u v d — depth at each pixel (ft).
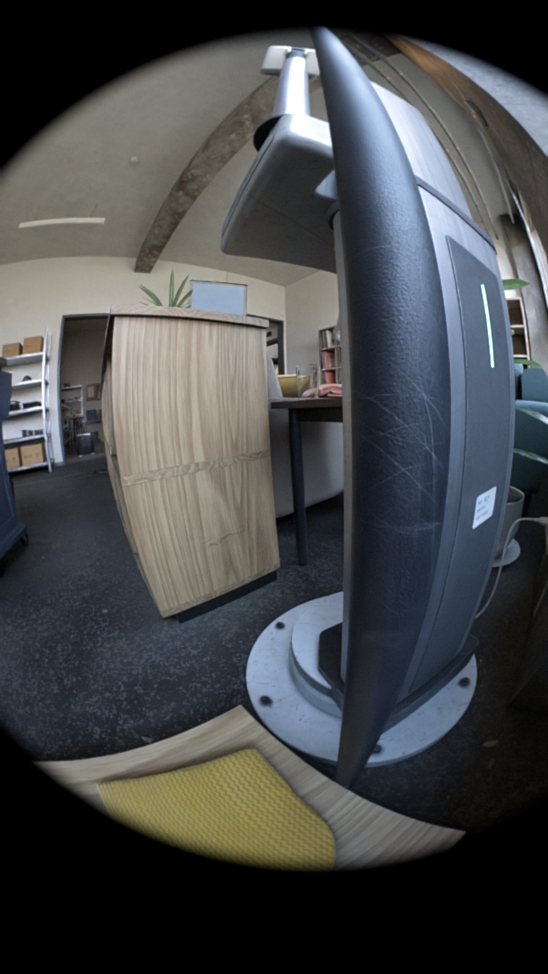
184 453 1.814
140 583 2.279
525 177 0.779
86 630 1.367
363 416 0.187
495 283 0.666
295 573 2.738
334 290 14.373
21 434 6.814
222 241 1.039
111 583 2.151
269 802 0.247
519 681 0.860
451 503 0.614
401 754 0.635
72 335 15.897
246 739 0.565
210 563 2.014
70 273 7.067
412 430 0.168
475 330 0.589
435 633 0.728
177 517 1.796
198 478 1.911
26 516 3.218
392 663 0.207
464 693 0.941
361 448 0.193
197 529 1.922
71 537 2.928
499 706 0.815
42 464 7.035
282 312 17.413
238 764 0.394
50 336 7.194
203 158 3.913
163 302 11.428
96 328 17.285
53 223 3.341
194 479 1.887
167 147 3.292
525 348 8.125
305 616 1.519
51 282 6.407
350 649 0.235
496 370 0.672
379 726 0.244
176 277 11.590
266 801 0.249
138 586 2.220
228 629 1.839
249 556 2.307
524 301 7.311
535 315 7.150
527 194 1.004
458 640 0.905
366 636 0.209
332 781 0.380
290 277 15.666
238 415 2.123
